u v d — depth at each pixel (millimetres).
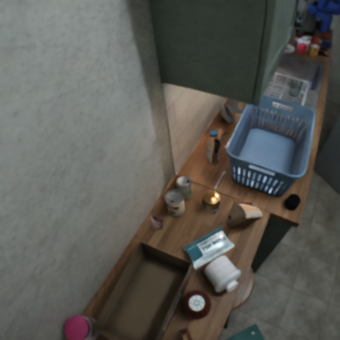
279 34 647
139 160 834
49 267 593
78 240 675
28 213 478
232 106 1436
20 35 326
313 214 1931
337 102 2740
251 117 1251
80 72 472
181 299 841
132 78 634
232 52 566
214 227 999
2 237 431
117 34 518
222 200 1070
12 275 480
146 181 940
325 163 2004
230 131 1315
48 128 455
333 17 2037
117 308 830
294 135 1263
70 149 532
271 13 446
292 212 1001
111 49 522
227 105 1449
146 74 683
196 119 1154
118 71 574
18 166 421
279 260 1742
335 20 2049
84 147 571
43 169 480
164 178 1089
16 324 527
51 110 445
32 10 323
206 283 868
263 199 1053
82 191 621
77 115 513
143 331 779
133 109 694
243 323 1509
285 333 1430
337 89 2617
